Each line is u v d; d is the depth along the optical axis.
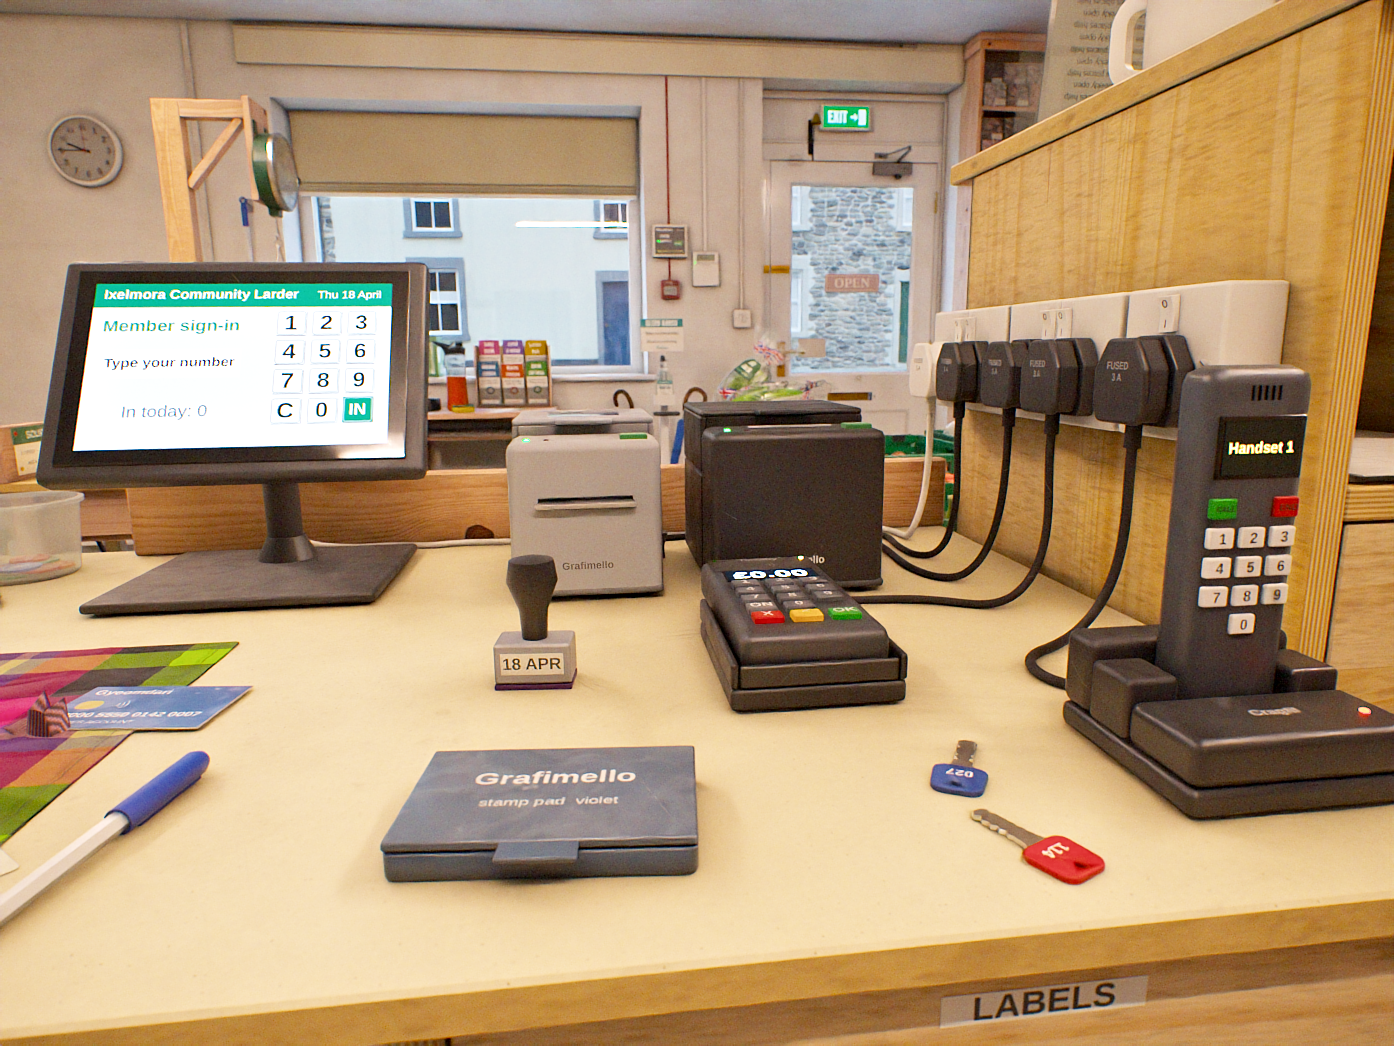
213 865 0.314
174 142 2.357
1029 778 0.371
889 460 0.880
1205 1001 0.308
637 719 0.435
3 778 0.379
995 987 0.295
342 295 0.683
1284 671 0.380
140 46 3.868
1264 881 0.298
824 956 0.266
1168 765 0.344
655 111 4.200
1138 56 0.767
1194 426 0.358
